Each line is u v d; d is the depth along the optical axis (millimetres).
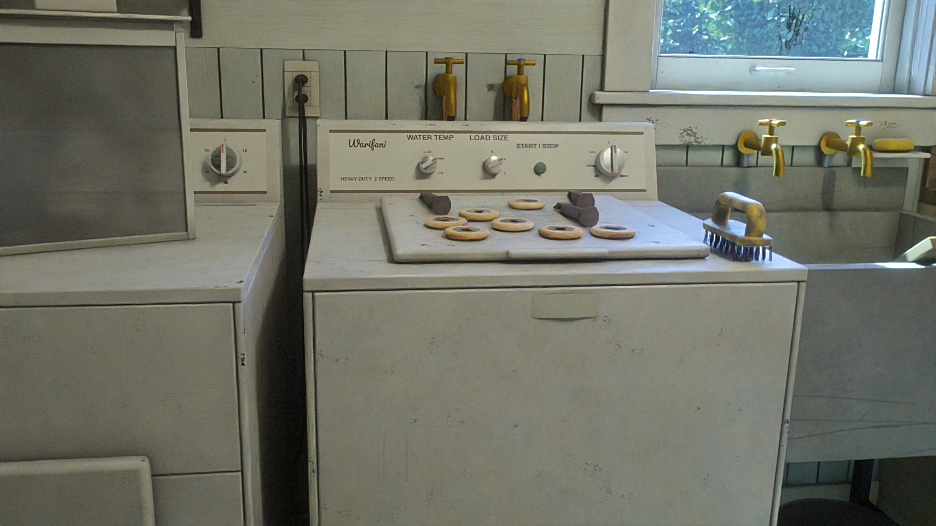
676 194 1861
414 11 1707
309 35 1689
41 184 1123
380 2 1693
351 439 1098
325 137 1594
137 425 1010
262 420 1190
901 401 1449
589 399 1133
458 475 1133
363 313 1058
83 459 996
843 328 1392
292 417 1883
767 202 1897
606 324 1110
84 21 1101
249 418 1038
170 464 1028
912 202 1974
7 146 1093
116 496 999
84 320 971
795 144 1878
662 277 1105
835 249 1911
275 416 1397
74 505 994
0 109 1079
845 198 1922
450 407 1107
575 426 1140
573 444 1146
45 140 1114
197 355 1000
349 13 1690
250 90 1699
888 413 1452
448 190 1619
